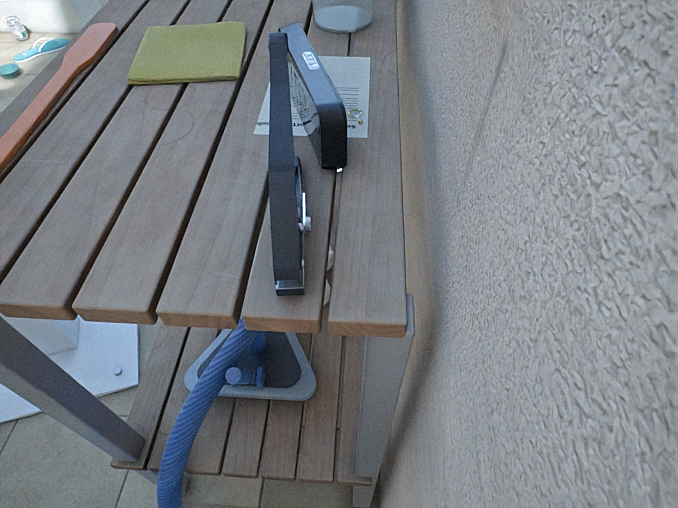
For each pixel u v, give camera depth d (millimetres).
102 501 1012
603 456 124
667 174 103
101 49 603
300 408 843
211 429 820
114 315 350
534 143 184
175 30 617
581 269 141
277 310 341
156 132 490
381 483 978
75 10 2408
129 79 543
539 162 178
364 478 765
